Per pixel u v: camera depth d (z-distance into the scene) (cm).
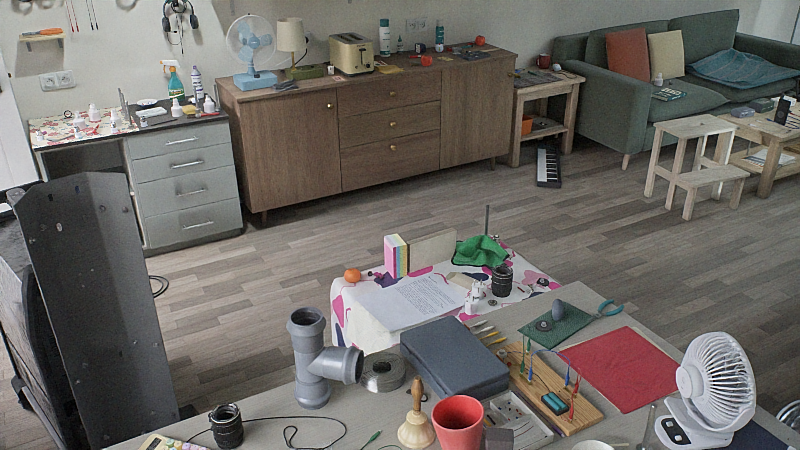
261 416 148.0
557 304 176.1
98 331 189.4
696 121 394.8
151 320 192.2
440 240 209.6
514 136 444.5
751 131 402.8
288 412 149.0
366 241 367.8
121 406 203.5
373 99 377.6
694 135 375.9
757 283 327.2
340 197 417.4
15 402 258.6
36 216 164.6
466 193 420.8
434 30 428.9
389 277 206.8
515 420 143.6
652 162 403.6
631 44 460.1
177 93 357.9
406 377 158.9
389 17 409.7
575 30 486.1
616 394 152.6
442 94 399.1
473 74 404.1
